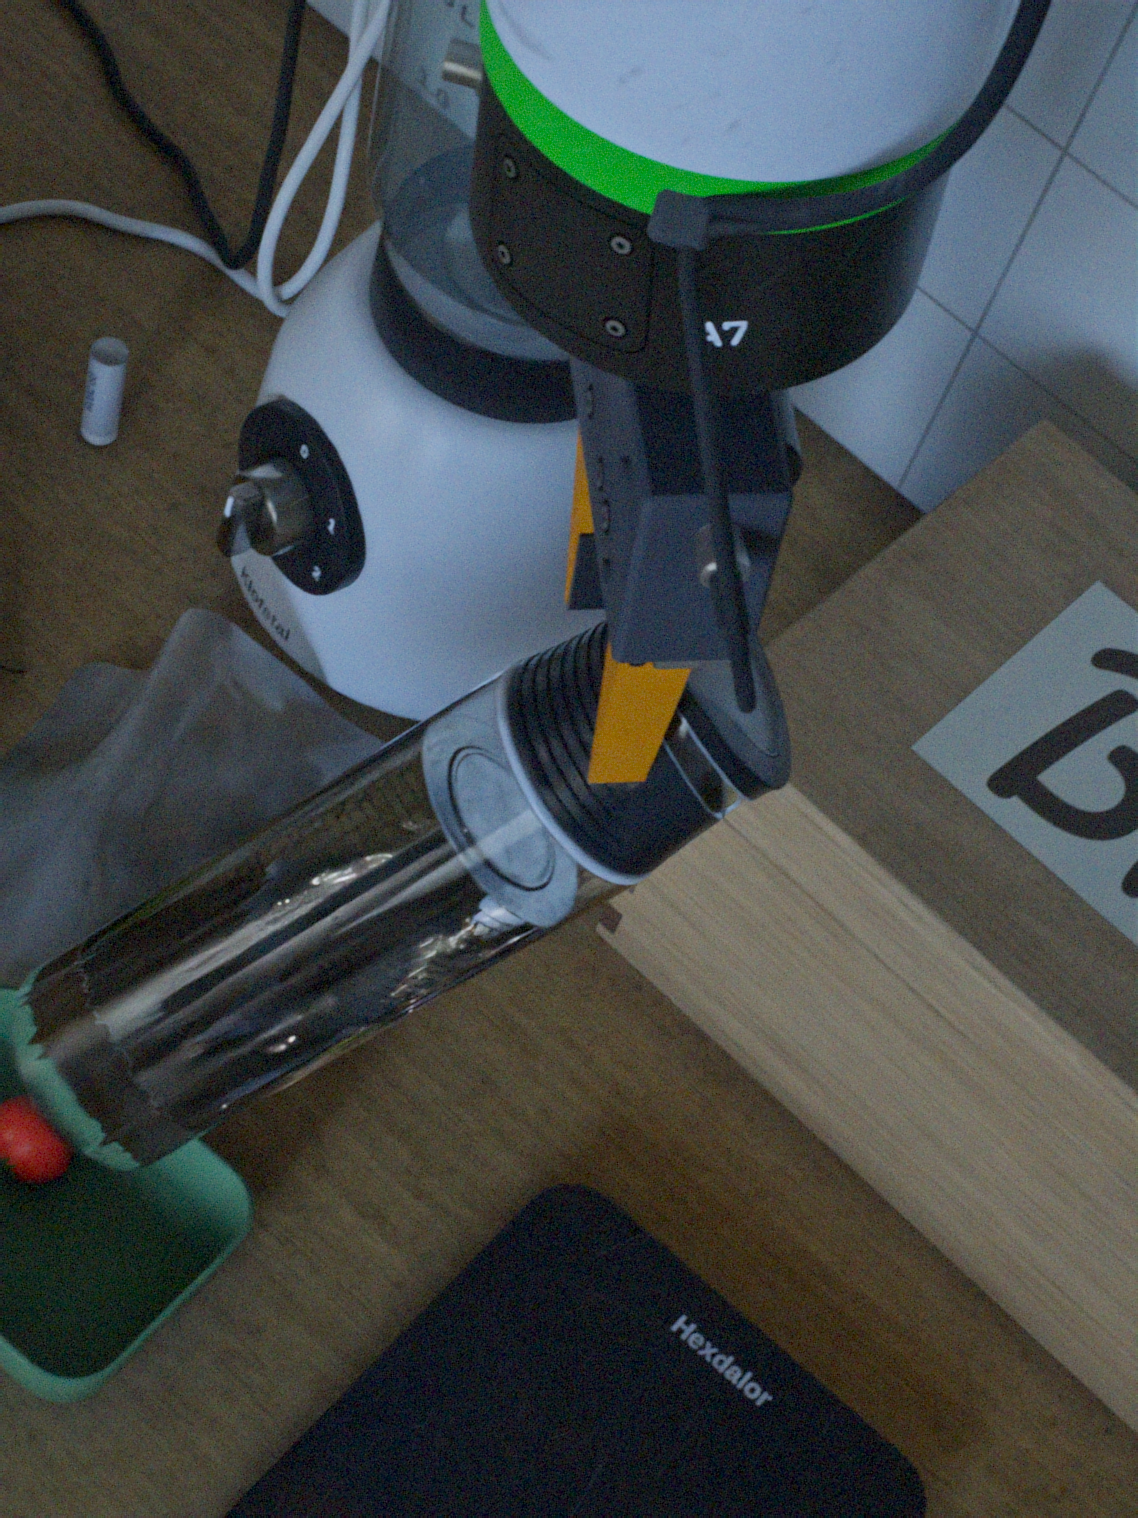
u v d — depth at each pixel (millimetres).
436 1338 972
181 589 1135
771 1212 1044
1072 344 1126
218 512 1158
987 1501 1003
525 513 1029
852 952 985
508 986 1071
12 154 1236
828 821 955
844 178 562
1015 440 1176
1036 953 944
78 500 1147
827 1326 1025
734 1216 1040
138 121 1255
